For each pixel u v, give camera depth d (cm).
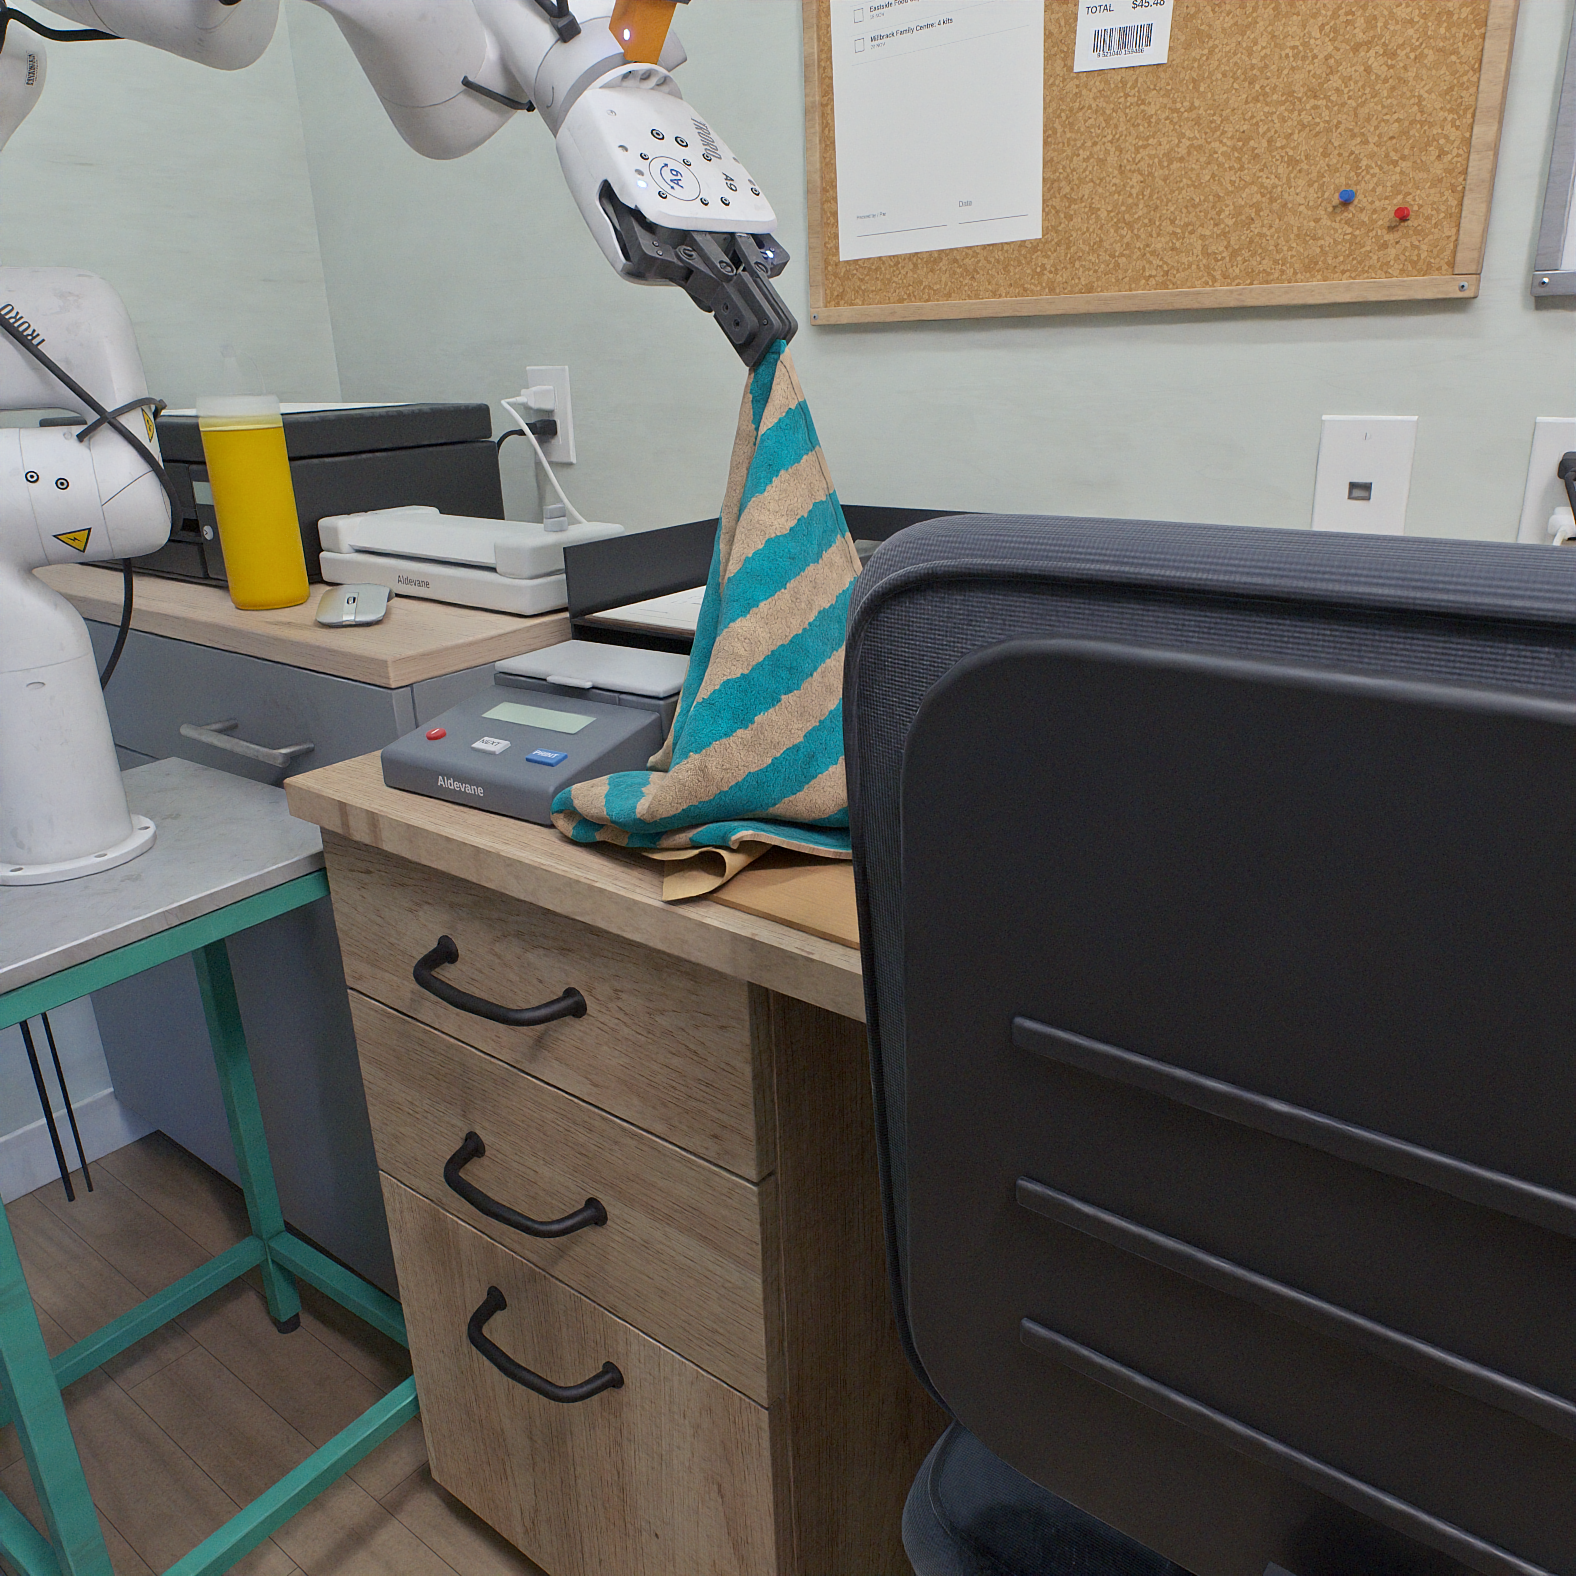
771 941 63.1
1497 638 30.0
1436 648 30.8
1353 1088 35.0
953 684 38.2
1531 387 89.9
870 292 119.7
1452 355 92.3
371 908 91.1
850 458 128.0
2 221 142.0
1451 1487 38.2
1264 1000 35.7
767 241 72.3
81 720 90.5
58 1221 158.1
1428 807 30.7
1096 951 38.7
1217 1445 43.8
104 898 87.5
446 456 140.5
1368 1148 35.0
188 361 161.2
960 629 39.2
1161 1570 60.6
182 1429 126.6
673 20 126.1
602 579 107.6
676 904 67.4
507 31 71.4
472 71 72.5
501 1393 100.5
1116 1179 41.9
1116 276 104.8
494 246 151.1
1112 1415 46.6
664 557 113.2
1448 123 87.4
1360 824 32.0
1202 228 99.5
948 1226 48.3
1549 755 28.6
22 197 143.1
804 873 69.6
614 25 68.8
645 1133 78.0
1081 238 105.7
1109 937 38.2
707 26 123.8
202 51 75.5
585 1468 95.3
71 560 88.8
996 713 37.6
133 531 88.1
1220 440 104.5
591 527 114.6
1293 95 92.9
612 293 141.5
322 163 166.7
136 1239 154.4
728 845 67.4
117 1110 171.0
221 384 165.1
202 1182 164.7
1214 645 34.2
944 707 38.7
